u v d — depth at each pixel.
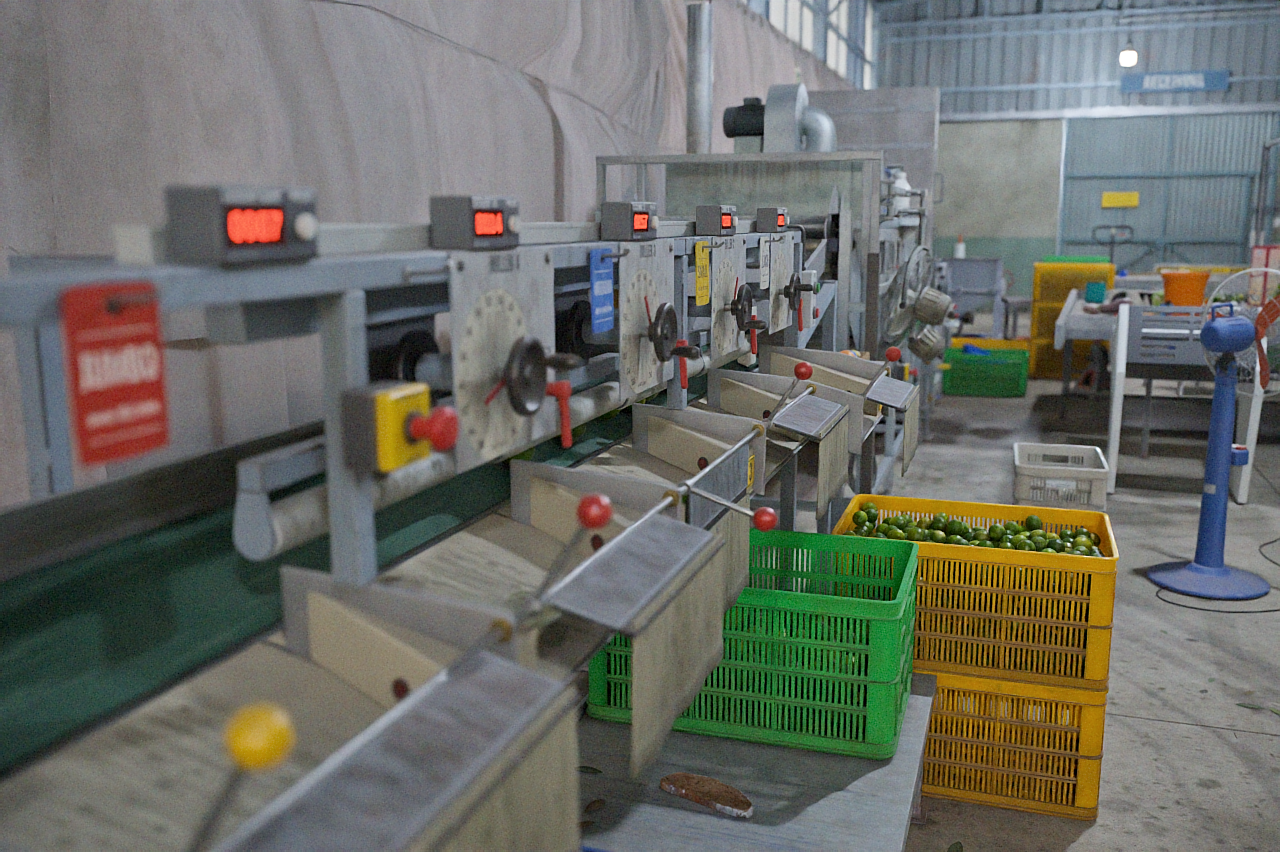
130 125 2.740
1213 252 14.878
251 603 1.162
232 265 0.858
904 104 6.479
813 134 4.791
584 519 1.037
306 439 1.470
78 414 0.713
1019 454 4.258
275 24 3.252
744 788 1.996
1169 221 14.996
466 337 1.216
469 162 4.411
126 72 2.723
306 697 1.039
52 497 1.078
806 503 4.579
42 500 1.067
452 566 1.392
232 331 1.047
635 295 1.735
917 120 6.469
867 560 2.441
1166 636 3.628
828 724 2.105
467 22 4.338
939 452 6.482
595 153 5.513
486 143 4.494
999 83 15.549
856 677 2.072
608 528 1.482
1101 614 2.421
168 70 2.834
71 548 1.132
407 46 3.882
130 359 0.753
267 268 0.895
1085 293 8.134
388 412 0.985
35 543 1.081
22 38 2.428
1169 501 5.353
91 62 2.635
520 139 4.678
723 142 8.025
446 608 1.042
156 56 2.801
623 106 5.890
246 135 3.072
